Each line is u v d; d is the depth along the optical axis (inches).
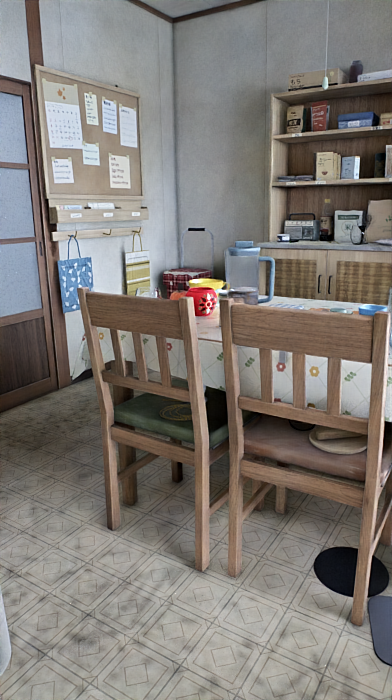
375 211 115.48
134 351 60.88
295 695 42.81
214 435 55.90
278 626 50.25
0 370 106.14
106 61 118.56
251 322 46.42
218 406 63.66
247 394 52.68
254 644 48.16
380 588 54.80
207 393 68.28
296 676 44.63
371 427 43.97
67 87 109.05
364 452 50.87
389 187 117.89
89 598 54.39
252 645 48.05
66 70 108.80
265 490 62.55
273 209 125.52
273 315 44.94
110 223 127.50
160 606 53.16
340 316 41.71
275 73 125.96
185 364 56.45
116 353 57.03
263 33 125.06
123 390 66.55
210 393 68.26
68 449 89.40
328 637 48.76
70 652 47.52
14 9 95.82
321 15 116.81
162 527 66.75
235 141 136.23
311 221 125.12
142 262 137.57
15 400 110.09
